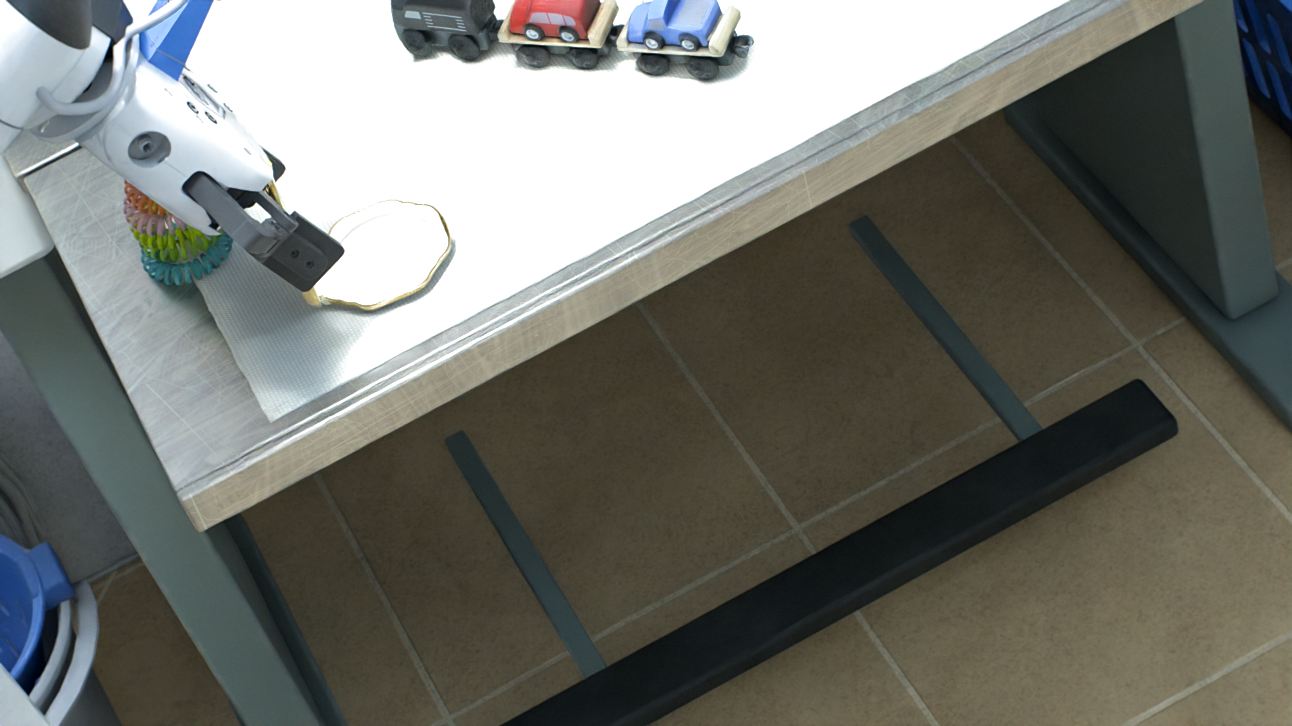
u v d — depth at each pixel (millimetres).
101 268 1688
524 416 2694
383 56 1744
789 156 1601
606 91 1671
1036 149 2728
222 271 1655
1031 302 2623
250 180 1494
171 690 2588
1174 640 2346
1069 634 2377
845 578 2355
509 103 1688
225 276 1652
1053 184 2712
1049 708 2335
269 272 1645
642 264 1585
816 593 2353
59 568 2313
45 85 1316
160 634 2635
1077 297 2613
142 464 2103
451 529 2626
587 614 2521
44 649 2461
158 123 1454
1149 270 2590
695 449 2613
